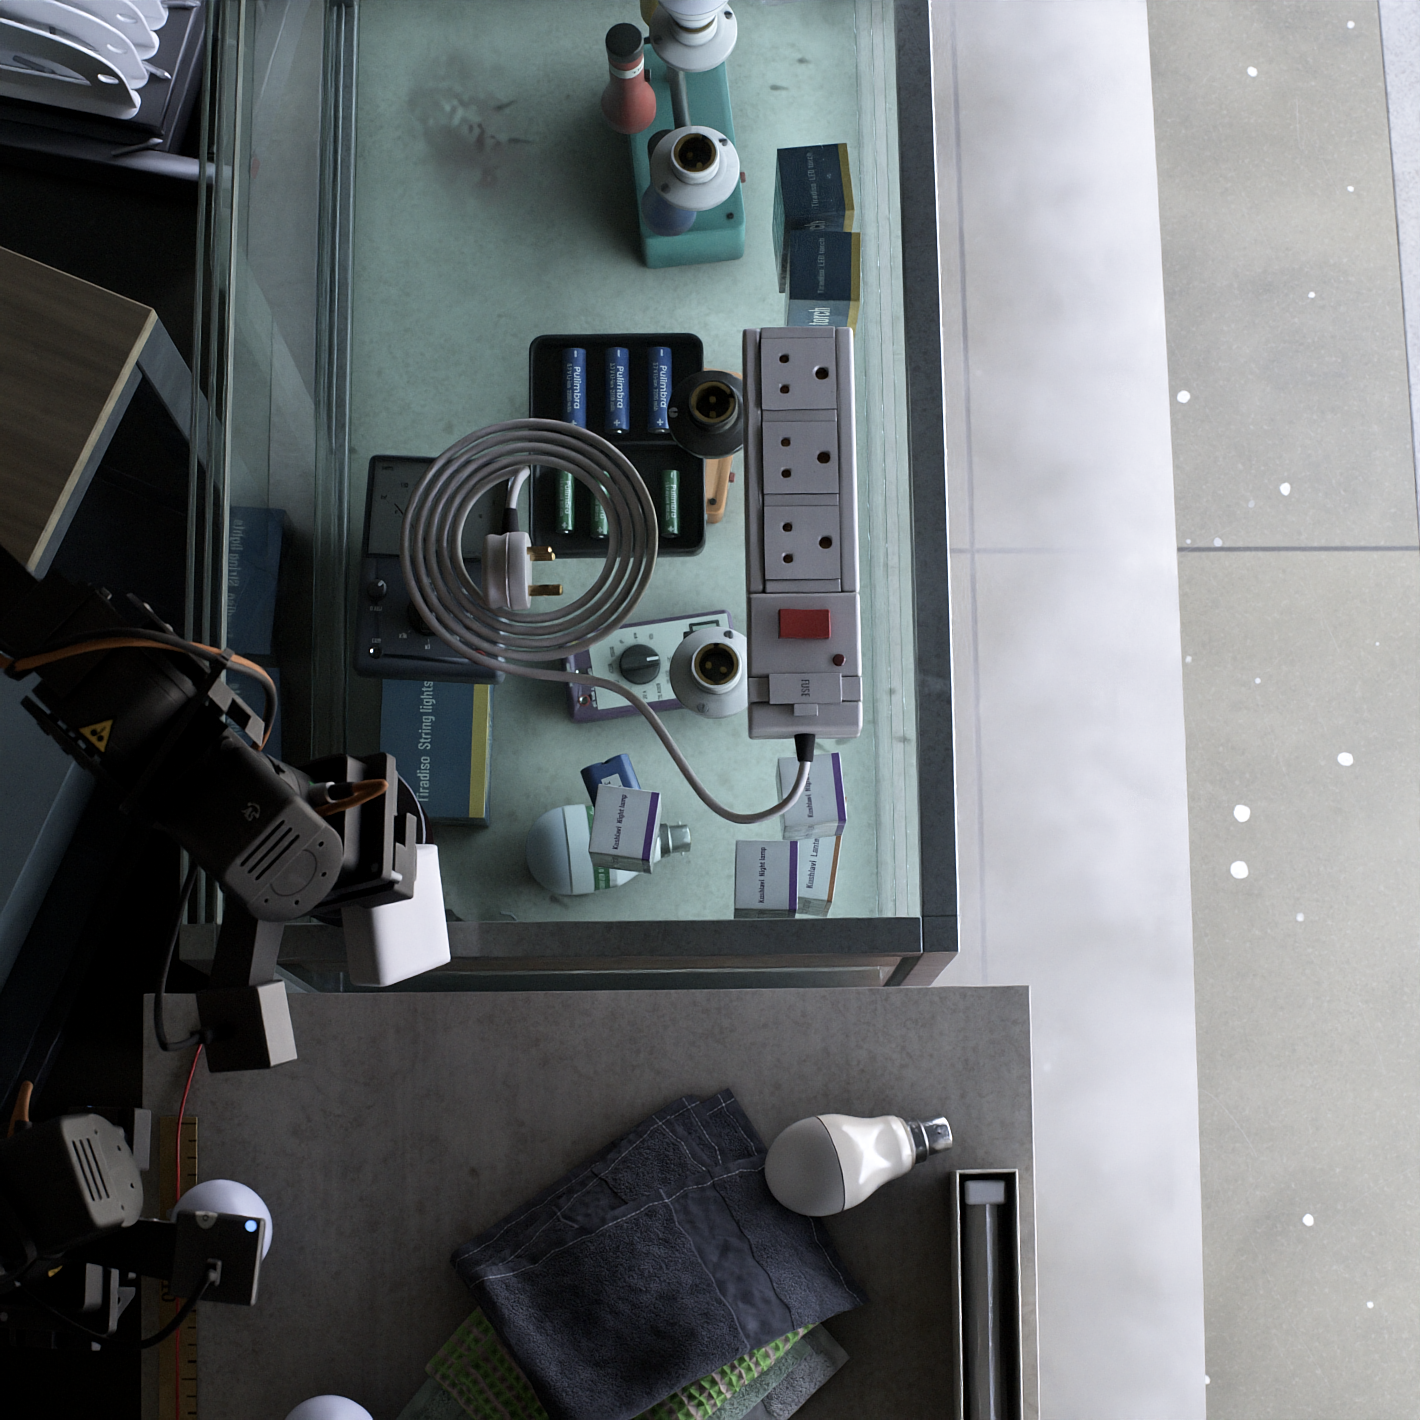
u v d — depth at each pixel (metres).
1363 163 2.726
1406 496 2.667
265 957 1.432
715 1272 1.611
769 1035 1.681
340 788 1.448
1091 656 2.639
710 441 1.949
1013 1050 1.680
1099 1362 2.527
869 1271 1.657
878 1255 1.659
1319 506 2.665
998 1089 1.676
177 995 1.684
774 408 1.708
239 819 1.348
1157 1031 2.579
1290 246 2.710
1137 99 2.736
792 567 1.691
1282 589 2.651
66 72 2.630
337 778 1.491
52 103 2.624
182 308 2.697
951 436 2.676
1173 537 2.659
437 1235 1.660
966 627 2.644
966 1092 1.675
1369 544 2.659
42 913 2.446
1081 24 2.750
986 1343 1.617
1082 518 2.663
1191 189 2.720
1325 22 2.752
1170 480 2.669
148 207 2.715
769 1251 1.629
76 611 1.334
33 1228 1.301
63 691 1.329
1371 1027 2.580
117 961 2.589
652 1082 1.676
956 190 2.719
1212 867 2.606
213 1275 1.320
